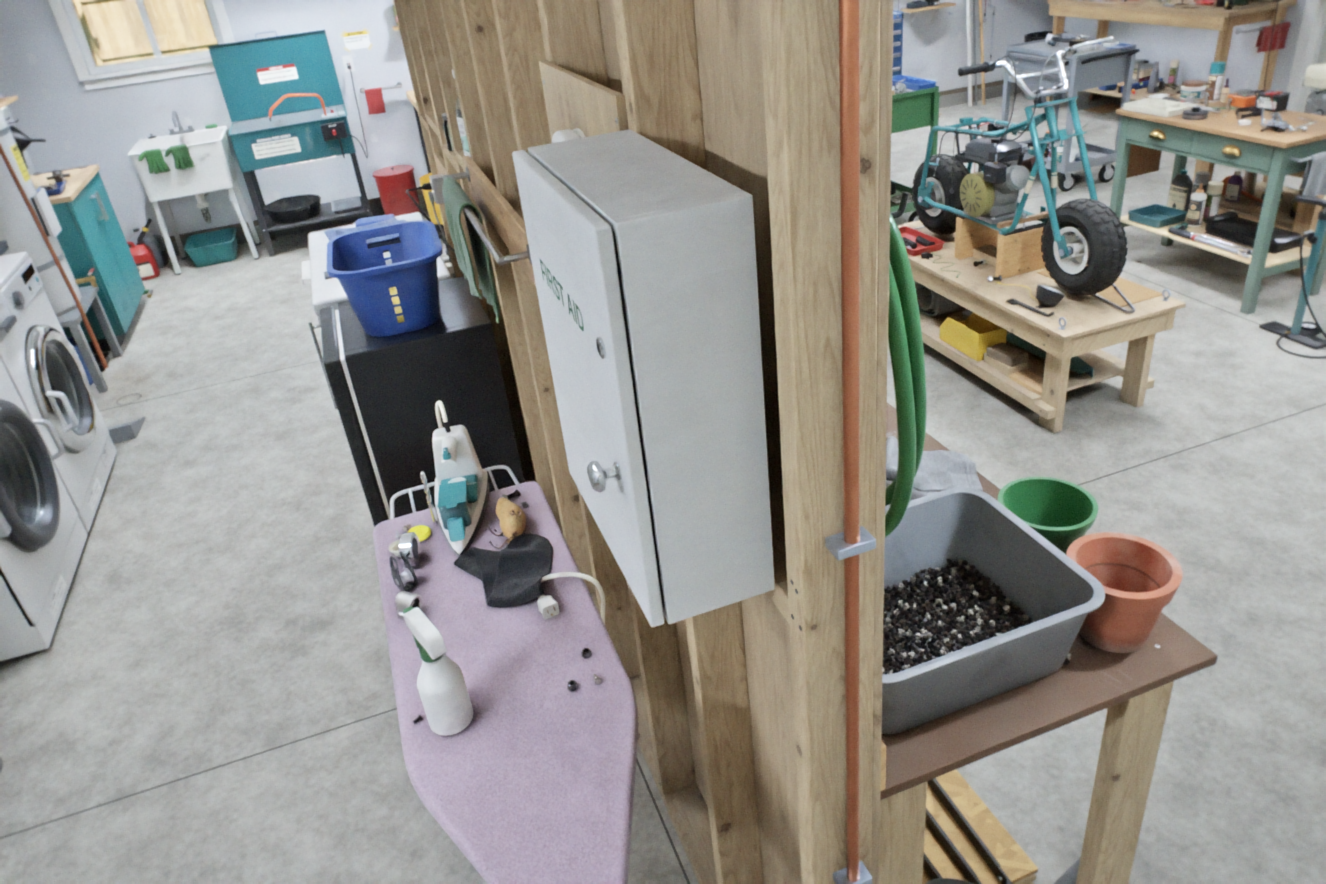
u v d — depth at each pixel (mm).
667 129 1127
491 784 1309
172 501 3797
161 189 6231
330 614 3054
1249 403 3607
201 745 2605
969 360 3907
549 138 1890
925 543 1598
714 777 1671
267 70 6597
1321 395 3604
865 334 854
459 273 4344
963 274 3884
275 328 5406
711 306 867
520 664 1514
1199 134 4271
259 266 6498
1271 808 2102
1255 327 4157
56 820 2426
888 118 769
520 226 2024
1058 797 2183
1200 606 2679
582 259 873
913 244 4175
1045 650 1350
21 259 3652
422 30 3198
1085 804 2159
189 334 5464
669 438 914
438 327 2910
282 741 2587
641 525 950
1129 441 3462
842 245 786
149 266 6460
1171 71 7446
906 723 1323
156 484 3934
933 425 3706
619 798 1266
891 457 1896
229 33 6459
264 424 4327
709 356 889
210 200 6880
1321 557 2806
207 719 2691
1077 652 1438
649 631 2013
